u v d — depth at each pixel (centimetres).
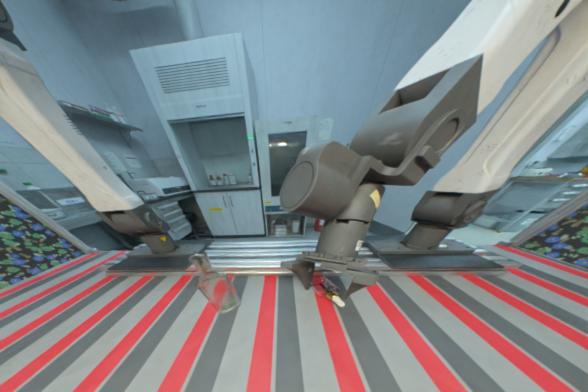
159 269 33.4
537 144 176.3
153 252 37.0
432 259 30.3
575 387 15.6
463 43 10.1
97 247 150.7
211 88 124.7
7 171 101.3
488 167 19.8
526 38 9.9
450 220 25.1
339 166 12.6
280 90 155.3
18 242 39.2
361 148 15.0
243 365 19.2
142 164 198.1
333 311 25.6
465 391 15.8
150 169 210.1
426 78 11.4
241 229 234.2
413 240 32.0
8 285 37.7
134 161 187.3
